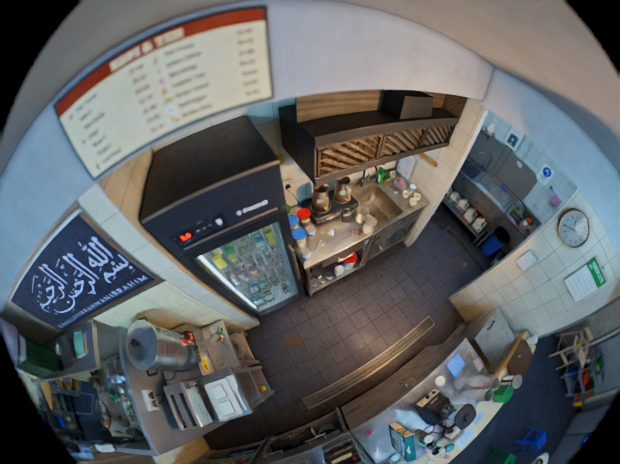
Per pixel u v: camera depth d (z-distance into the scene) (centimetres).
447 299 225.1
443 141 142.8
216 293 118.5
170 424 64.1
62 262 31.9
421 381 105.6
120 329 77.3
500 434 93.8
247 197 77.5
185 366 91.3
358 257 262.0
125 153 33.7
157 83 27.4
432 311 217.0
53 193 19.8
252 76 40.4
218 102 41.2
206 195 65.6
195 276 95.8
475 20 15.5
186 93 34.3
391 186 209.6
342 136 90.4
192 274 92.7
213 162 71.7
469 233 289.0
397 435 72.5
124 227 48.3
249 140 81.0
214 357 125.7
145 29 14.3
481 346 119.9
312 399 161.4
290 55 40.9
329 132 86.7
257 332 202.3
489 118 203.4
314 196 166.6
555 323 82.0
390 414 92.7
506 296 138.9
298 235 155.3
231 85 39.5
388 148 119.8
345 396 163.5
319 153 93.9
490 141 221.7
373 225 174.7
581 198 52.1
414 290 234.4
